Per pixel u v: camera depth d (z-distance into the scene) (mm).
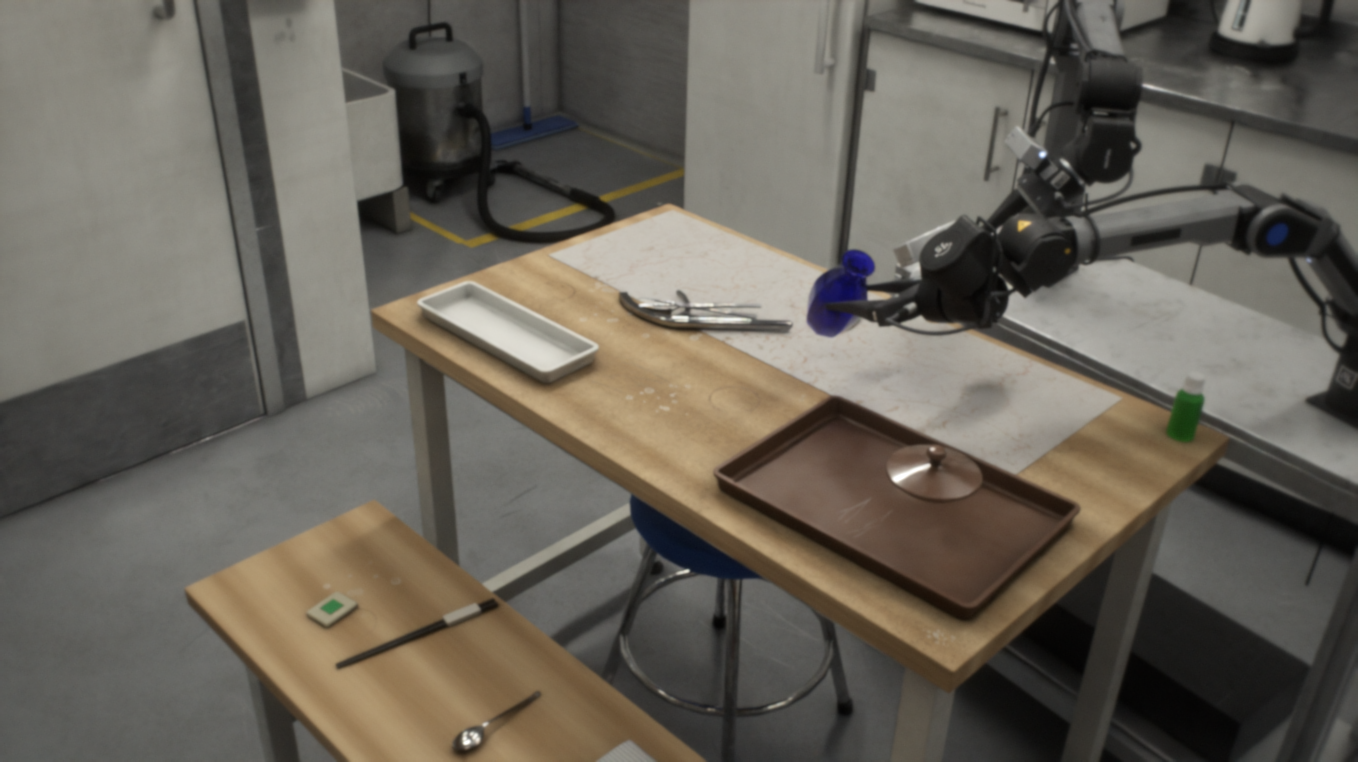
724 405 1565
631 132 4506
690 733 2067
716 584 2400
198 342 2685
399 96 3882
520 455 2769
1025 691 2170
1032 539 1337
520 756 1474
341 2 3937
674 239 2002
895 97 2890
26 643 2216
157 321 2599
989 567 1294
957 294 1337
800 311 1792
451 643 1638
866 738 2067
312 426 2852
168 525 2521
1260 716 1825
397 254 3669
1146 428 1541
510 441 2817
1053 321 1807
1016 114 2676
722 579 2191
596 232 2022
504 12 4400
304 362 2903
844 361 1667
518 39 4490
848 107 3001
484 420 2891
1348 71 2544
